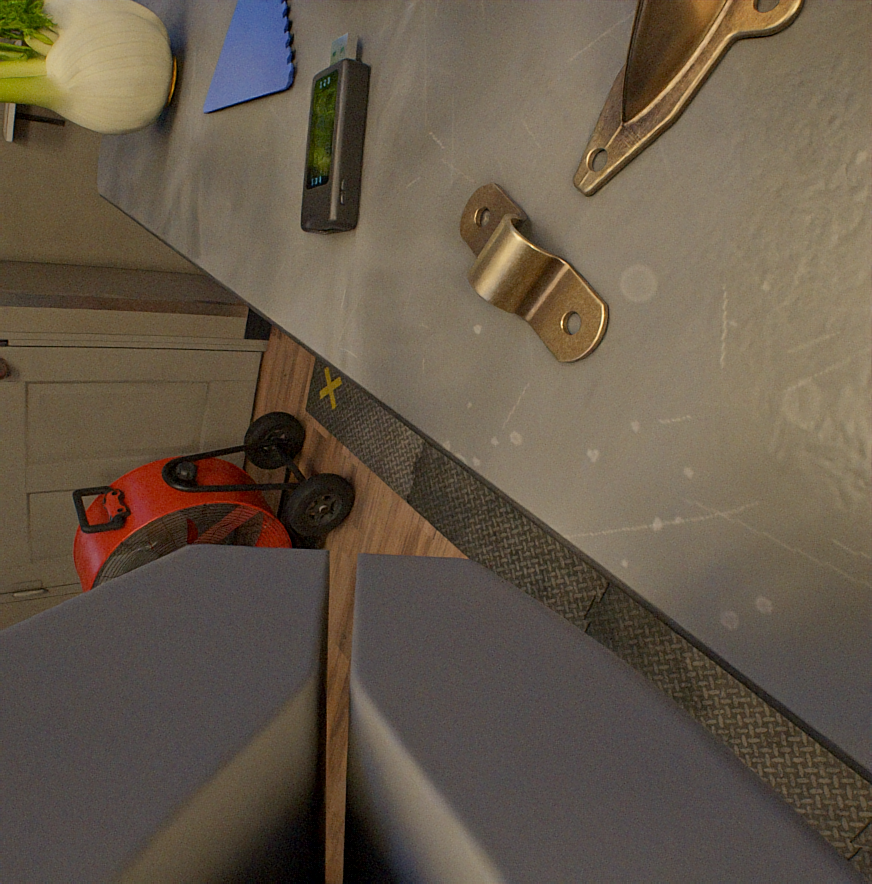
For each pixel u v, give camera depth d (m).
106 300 1.848
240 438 2.398
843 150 0.098
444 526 1.532
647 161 0.131
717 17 0.111
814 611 0.109
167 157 0.410
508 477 0.172
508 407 0.171
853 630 0.103
